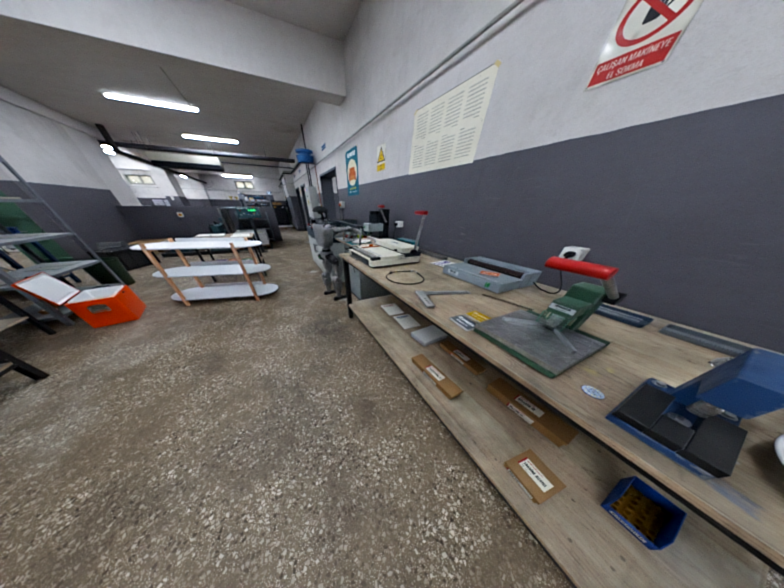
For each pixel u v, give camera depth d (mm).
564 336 514
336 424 1032
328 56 2054
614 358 514
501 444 783
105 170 4484
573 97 764
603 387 429
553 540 558
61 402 1124
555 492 627
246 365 1401
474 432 823
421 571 619
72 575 604
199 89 2929
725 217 573
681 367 487
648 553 539
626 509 603
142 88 2924
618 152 707
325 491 789
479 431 827
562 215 891
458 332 611
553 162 868
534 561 640
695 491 272
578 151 793
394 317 1663
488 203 1172
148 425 1014
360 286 2212
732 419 348
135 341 1627
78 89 2974
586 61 713
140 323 1871
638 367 485
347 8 1694
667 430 314
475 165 1178
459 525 710
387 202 2144
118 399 1146
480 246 1298
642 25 601
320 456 899
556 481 652
